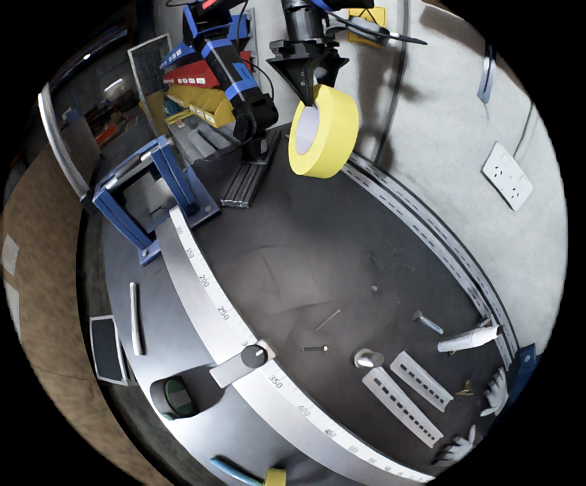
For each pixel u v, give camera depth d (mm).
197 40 178
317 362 225
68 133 1036
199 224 343
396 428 138
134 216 262
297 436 130
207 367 219
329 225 342
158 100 1921
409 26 101
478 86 90
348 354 227
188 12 99
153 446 414
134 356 211
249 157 397
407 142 332
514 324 153
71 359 401
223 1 87
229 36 353
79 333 677
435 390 161
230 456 126
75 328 657
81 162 1585
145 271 301
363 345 232
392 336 233
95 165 2174
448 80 143
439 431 92
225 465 105
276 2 206
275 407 156
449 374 170
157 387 147
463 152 219
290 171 421
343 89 369
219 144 917
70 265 948
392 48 181
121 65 3772
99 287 1150
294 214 356
